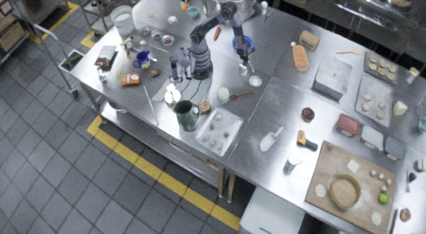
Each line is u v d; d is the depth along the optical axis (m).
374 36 2.870
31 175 2.478
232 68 2.077
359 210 1.444
